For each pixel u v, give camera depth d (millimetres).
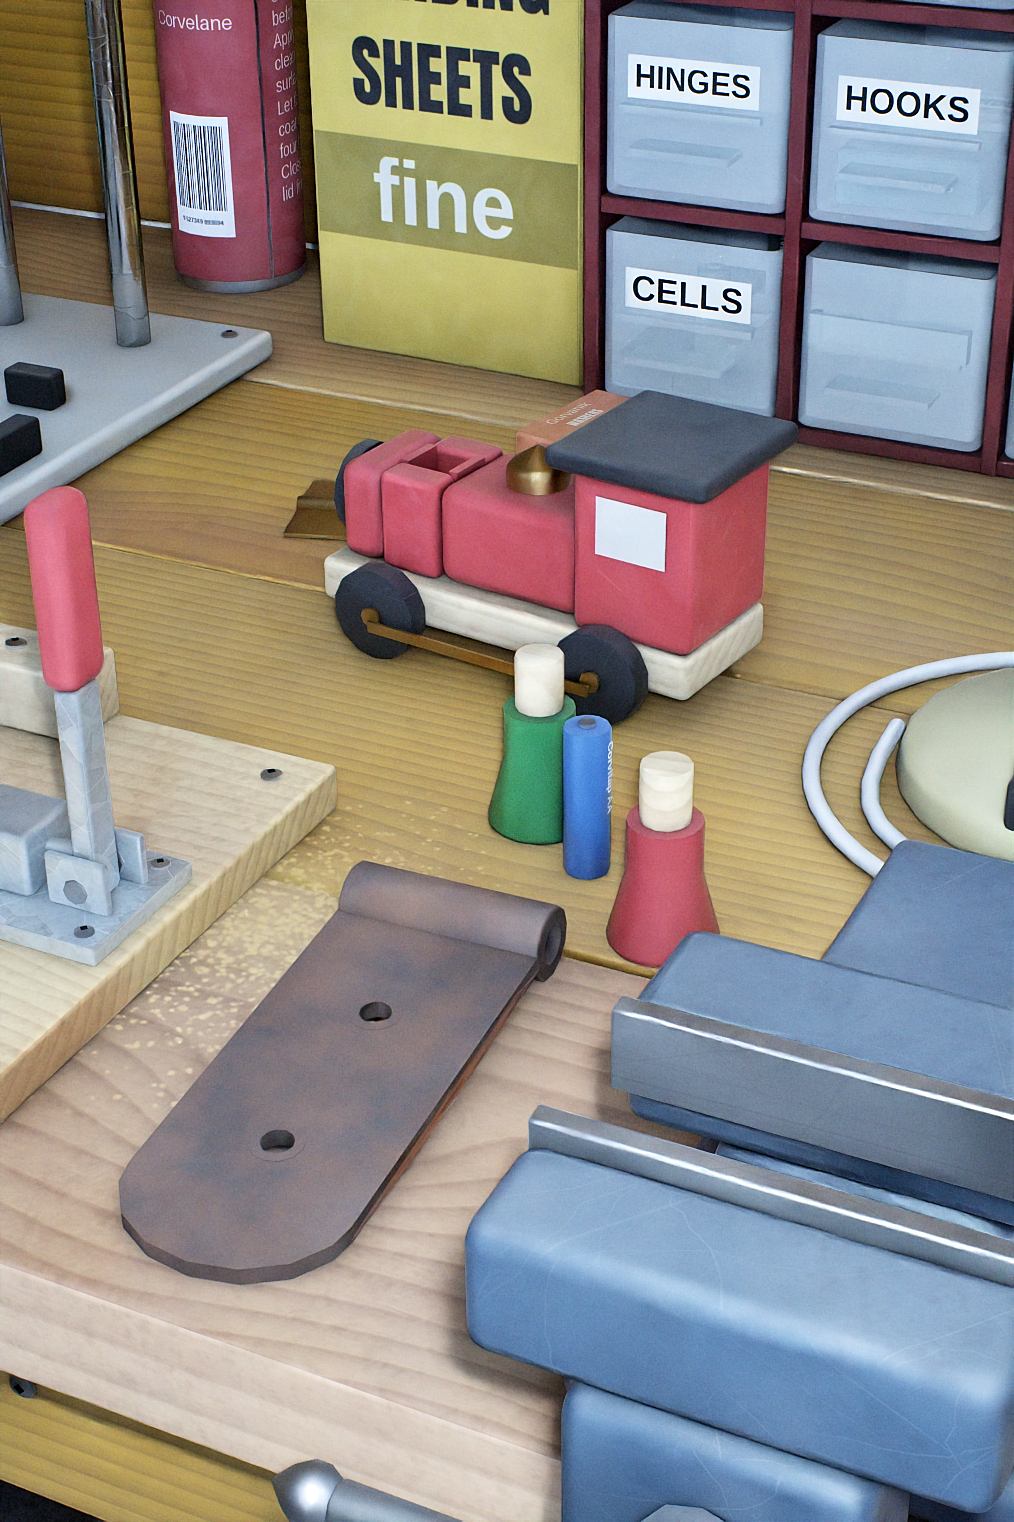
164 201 1278
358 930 673
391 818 749
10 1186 599
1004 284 936
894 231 949
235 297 1181
